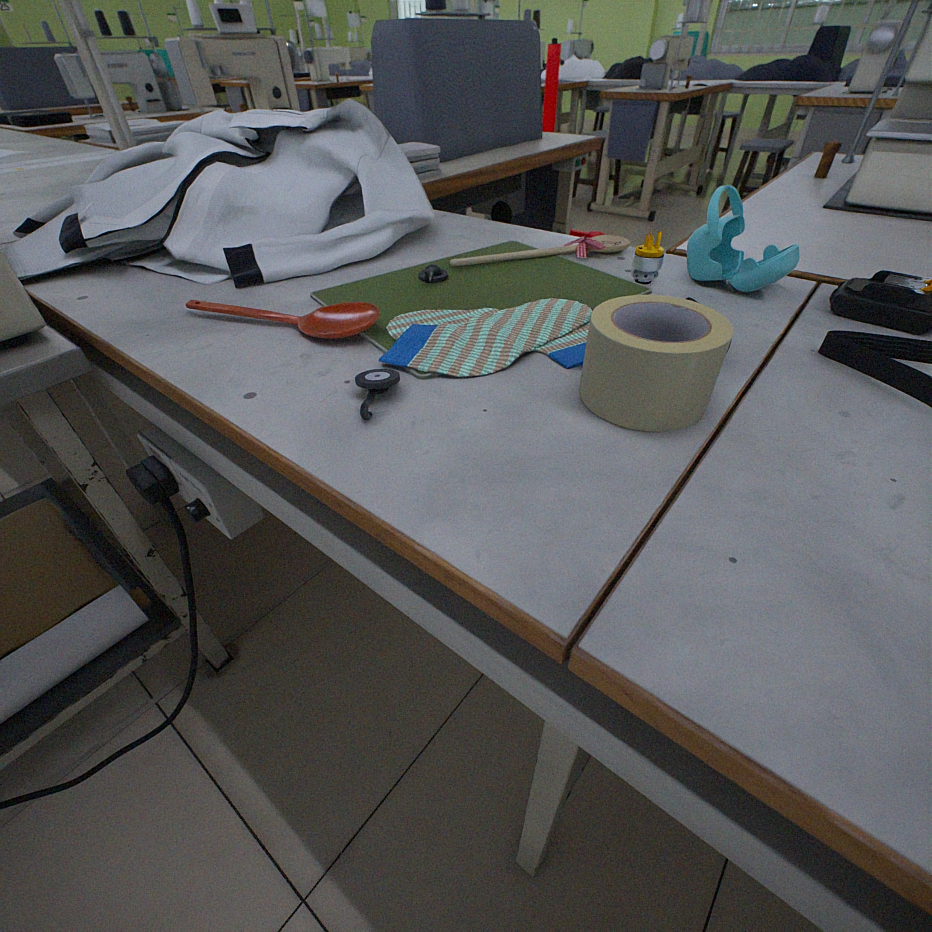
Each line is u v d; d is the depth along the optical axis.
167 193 0.758
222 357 0.540
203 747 0.935
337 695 1.004
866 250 0.760
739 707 0.246
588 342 0.427
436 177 1.256
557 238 0.842
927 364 0.495
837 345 0.494
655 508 0.352
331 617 1.142
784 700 0.248
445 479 0.380
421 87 1.290
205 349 0.556
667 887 0.765
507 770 0.893
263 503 0.501
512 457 0.398
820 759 0.227
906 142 0.842
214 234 0.752
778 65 3.668
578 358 0.512
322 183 0.798
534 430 0.426
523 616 0.289
